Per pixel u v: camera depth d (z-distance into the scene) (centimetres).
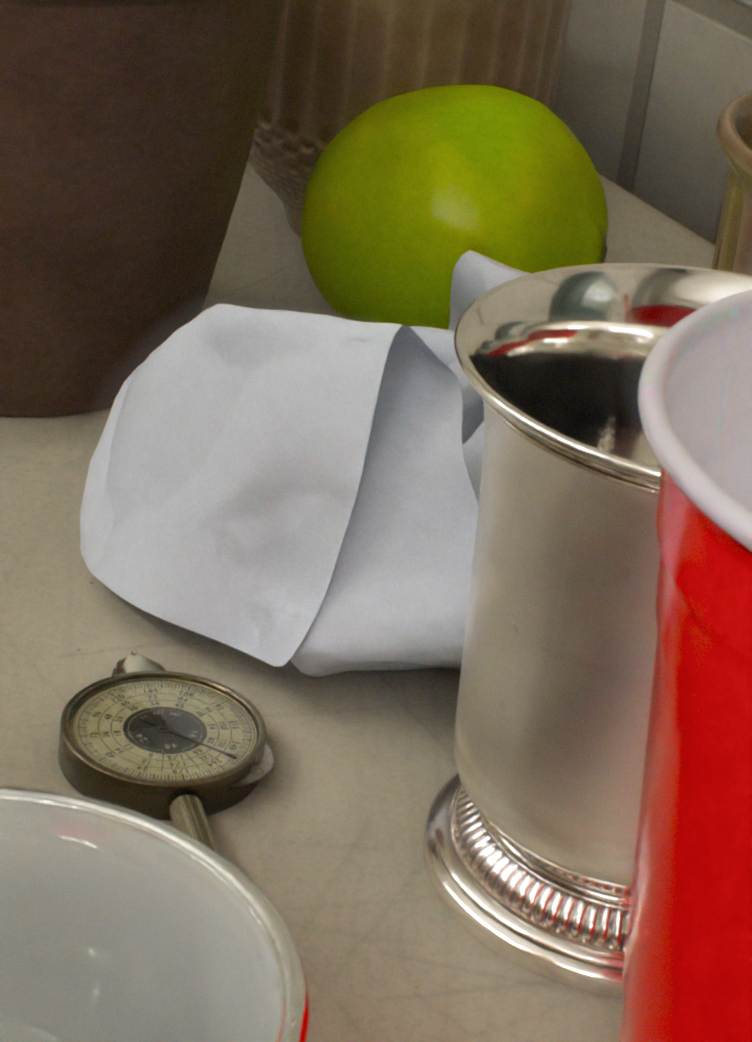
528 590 32.2
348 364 38.7
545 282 35.0
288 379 39.5
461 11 54.0
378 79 54.6
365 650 38.6
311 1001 33.1
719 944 24.8
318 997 33.2
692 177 66.7
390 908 35.3
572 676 32.1
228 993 23.8
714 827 24.3
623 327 35.8
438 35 54.2
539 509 31.5
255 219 60.7
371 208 50.0
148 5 43.7
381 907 35.3
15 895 25.2
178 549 40.7
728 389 27.1
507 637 32.9
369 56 54.4
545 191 49.9
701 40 65.4
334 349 38.9
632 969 27.3
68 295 47.0
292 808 37.3
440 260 49.7
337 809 37.4
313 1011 33.0
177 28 44.4
